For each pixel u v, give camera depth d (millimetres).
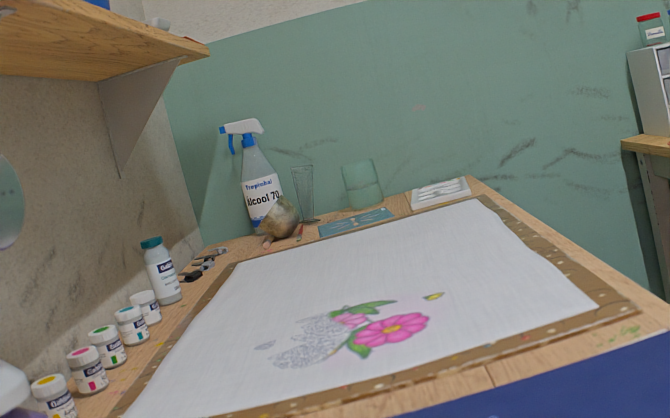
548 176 1728
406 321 671
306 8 1585
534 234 898
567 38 1712
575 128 1733
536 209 1729
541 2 1693
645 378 443
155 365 694
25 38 627
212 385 598
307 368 597
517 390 474
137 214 1178
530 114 1708
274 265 1098
